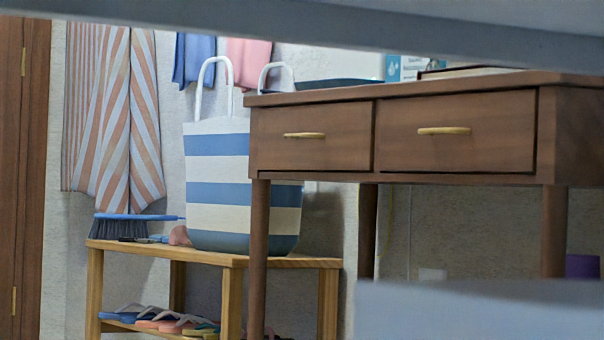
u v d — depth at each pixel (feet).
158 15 5.041
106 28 13.189
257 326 9.317
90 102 13.270
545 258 6.724
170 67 13.137
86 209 14.867
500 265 8.715
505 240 8.682
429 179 7.588
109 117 12.954
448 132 7.238
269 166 9.126
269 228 10.055
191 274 12.569
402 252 9.661
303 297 10.817
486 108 7.141
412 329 3.131
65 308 15.297
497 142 7.051
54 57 15.216
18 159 15.032
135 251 11.263
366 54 9.338
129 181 13.056
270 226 10.058
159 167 13.056
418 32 5.674
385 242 9.851
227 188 10.342
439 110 7.498
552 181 6.687
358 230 9.797
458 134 7.341
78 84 14.322
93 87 13.262
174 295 12.495
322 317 10.244
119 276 14.012
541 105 6.780
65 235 15.293
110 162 12.863
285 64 10.606
